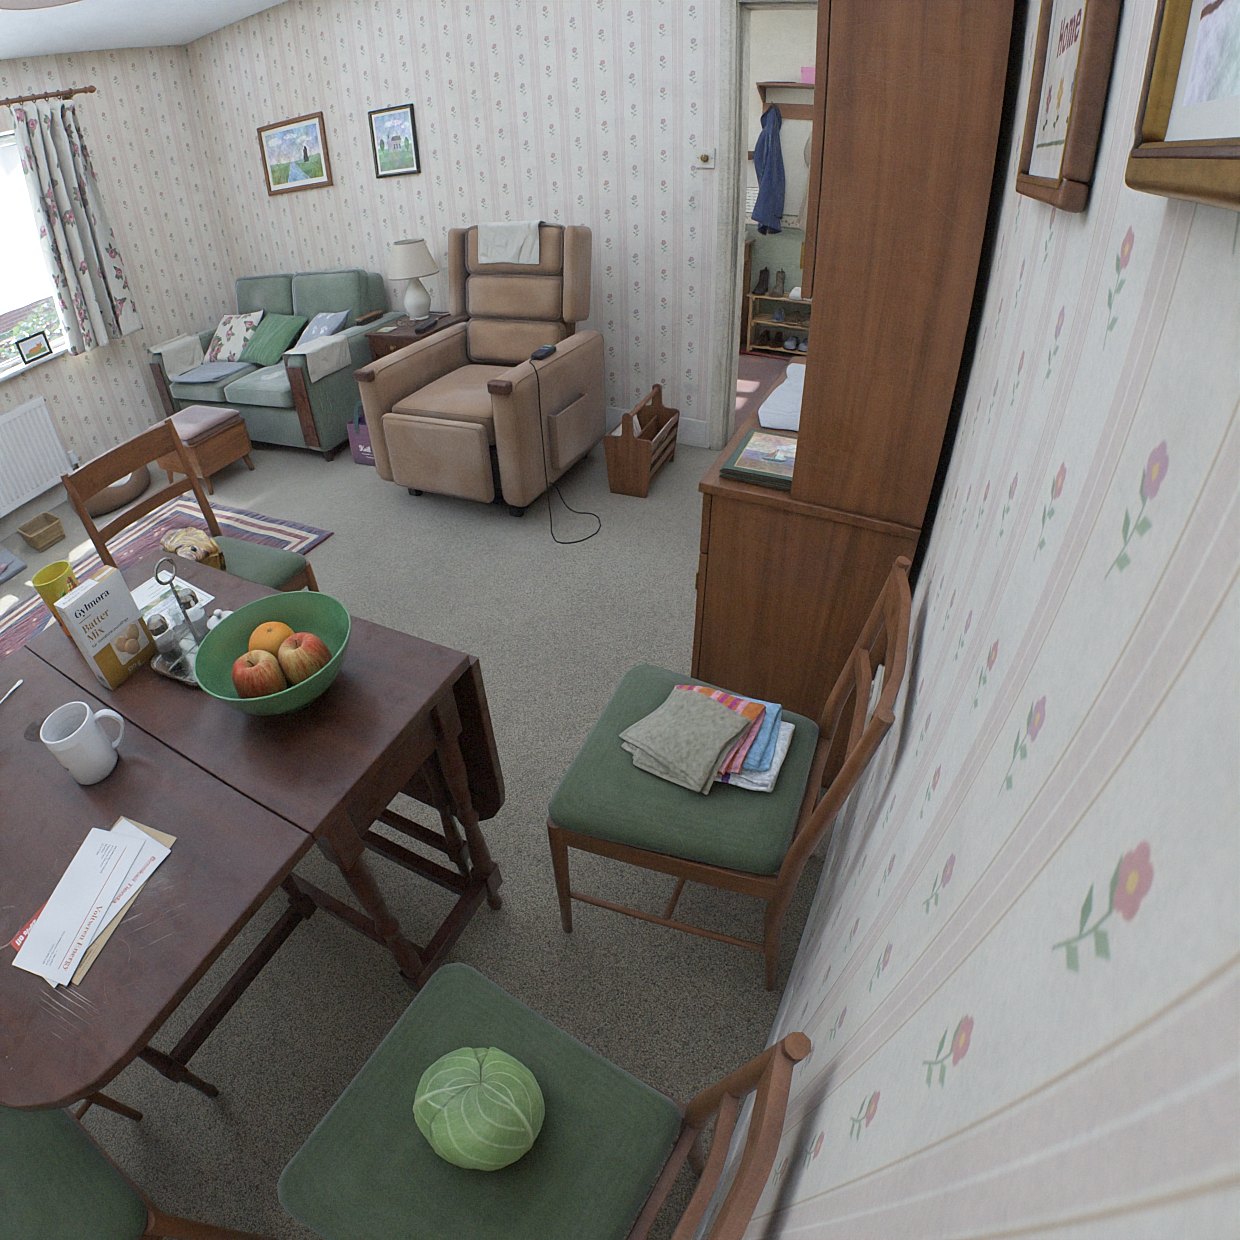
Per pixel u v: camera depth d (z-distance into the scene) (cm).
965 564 64.6
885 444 108.0
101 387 335.1
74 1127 68.1
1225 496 14.5
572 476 306.8
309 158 314.4
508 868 153.9
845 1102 38.6
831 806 85.7
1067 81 34.8
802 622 137.4
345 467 329.8
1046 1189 12.4
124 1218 59.2
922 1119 23.6
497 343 287.8
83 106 260.8
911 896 44.8
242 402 328.3
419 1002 85.9
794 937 136.3
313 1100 110.7
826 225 91.0
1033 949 20.2
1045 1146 13.5
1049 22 41.2
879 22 69.4
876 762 107.7
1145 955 13.0
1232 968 9.5
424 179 299.2
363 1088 75.9
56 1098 49.3
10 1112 66.4
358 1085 76.2
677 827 107.7
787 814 108.5
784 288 438.2
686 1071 115.5
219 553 163.6
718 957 134.2
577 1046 81.2
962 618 58.8
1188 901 12.0
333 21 259.2
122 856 72.7
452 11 238.7
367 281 333.3
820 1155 38.3
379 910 99.8
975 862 31.6
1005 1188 14.3
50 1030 54.8
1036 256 49.2
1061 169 32.2
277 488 317.1
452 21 241.8
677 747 114.8
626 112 243.0
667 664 206.8
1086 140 29.7
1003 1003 20.9
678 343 300.4
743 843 104.6
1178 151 14.5
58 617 106.0
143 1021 57.1
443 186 297.8
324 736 89.0
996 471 56.2
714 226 259.6
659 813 109.7
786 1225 37.5
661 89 231.3
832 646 137.4
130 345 343.5
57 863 71.6
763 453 132.0
